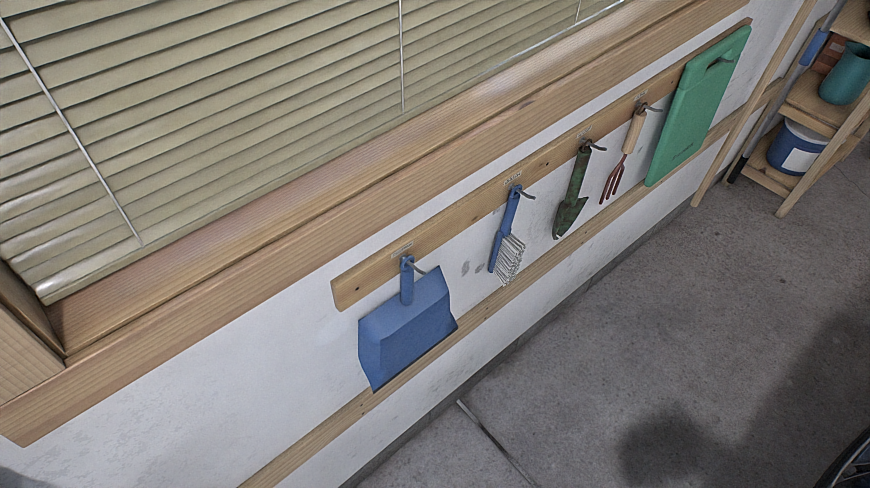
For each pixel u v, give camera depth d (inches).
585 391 76.29
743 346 81.36
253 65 25.39
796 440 72.99
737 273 89.62
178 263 29.04
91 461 31.63
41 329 24.25
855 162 106.77
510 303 64.53
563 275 72.06
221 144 26.99
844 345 81.97
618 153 58.23
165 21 21.53
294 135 29.39
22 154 21.28
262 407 40.72
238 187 29.16
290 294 34.54
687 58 53.65
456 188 40.26
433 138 35.74
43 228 23.59
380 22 28.55
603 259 80.72
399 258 39.30
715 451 71.75
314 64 27.48
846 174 104.65
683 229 95.19
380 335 41.99
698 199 83.49
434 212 40.24
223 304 29.83
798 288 88.10
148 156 24.45
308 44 26.64
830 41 88.52
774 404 75.96
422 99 34.51
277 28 24.83
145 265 28.91
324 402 47.21
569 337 81.47
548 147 45.21
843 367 79.75
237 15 23.36
